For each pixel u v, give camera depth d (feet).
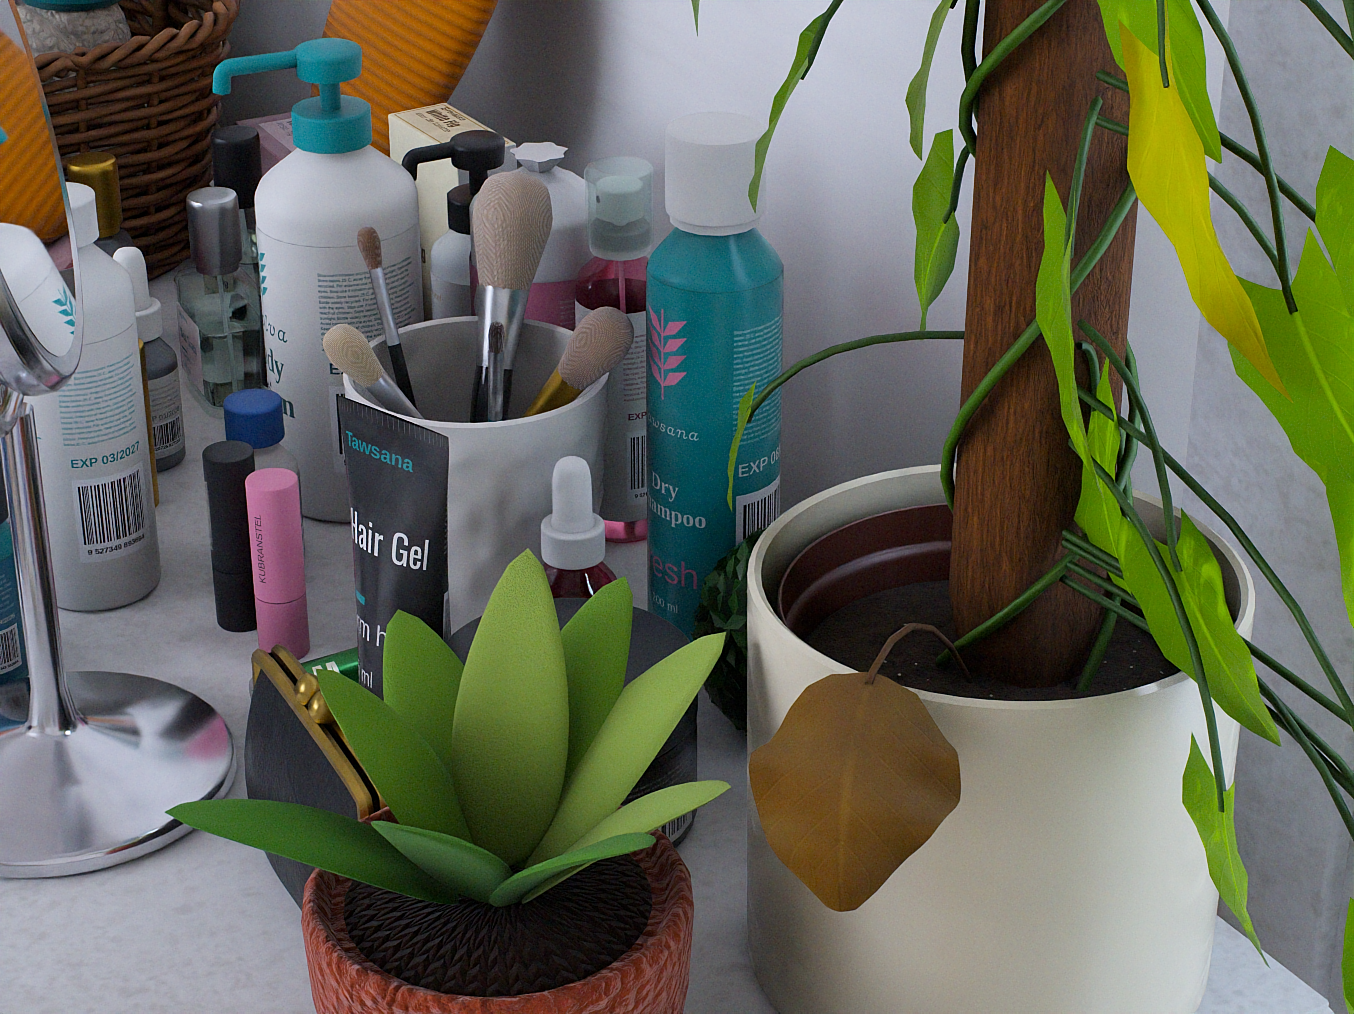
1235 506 3.135
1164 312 3.268
